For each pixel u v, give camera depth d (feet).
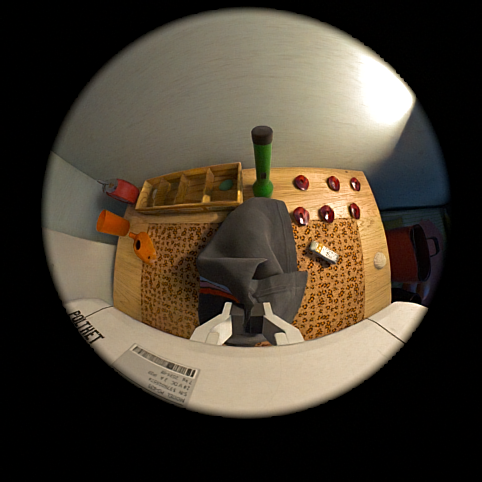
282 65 0.272
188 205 0.725
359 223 0.658
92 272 0.633
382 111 0.303
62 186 0.407
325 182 0.809
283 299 0.290
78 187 0.609
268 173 0.610
